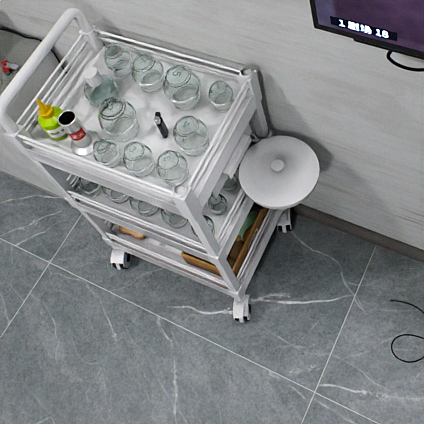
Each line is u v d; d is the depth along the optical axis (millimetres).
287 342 1882
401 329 1852
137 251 1936
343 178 1731
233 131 1404
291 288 1968
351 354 1836
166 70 1545
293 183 1525
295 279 1981
